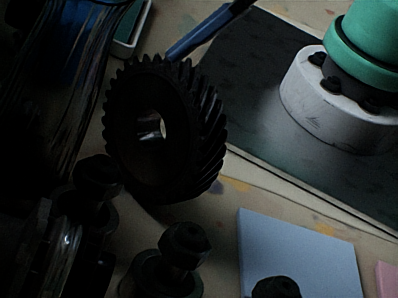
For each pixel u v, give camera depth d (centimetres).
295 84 115.2
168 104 89.8
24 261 72.3
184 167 89.4
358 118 112.0
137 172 93.8
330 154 112.7
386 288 97.9
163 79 89.8
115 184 83.1
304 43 131.3
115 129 95.1
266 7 137.6
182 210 96.4
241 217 97.5
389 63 110.9
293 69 116.4
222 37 123.7
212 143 88.1
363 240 104.4
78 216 84.9
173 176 90.5
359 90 113.5
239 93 115.1
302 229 99.9
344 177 110.2
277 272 93.2
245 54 122.7
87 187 82.7
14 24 102.4
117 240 89.5
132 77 92.5
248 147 107.2
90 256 75.1
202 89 88.7
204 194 99.7
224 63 119.0
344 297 94.2
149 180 92.8
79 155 96.6
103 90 106.7
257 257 93.7
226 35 124.5
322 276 95.4
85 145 98.2
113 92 94.6
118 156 95.3
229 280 91.3
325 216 105.0
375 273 100.5
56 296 74.0
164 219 94.3
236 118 110.7
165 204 91.9
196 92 88.6
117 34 113.7
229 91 114.5
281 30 131.5
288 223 99.7
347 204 106.5
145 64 91.1
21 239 74.3
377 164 115.1
